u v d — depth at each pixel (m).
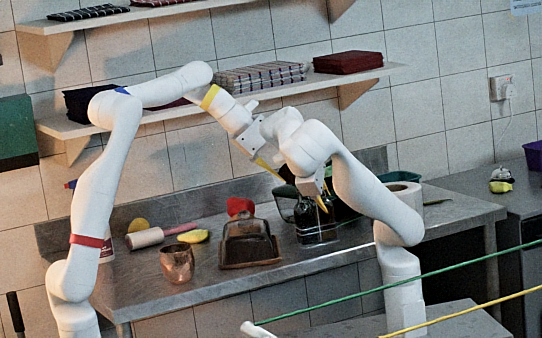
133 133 2.635
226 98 2.895
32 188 3.388
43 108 3.363
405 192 3.260
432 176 4.020
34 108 3.350
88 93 3.229
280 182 3.734
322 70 3.571
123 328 2.918
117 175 2.622
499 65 4.071
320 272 3.881
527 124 4.172
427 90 3.950
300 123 2.626
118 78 3.451
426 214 3.382
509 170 3.952
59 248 3.438
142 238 3.353
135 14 3.133
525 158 4.089
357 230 3.306
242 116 2.902
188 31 3.525
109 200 2.616
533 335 3.546
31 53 3.319
